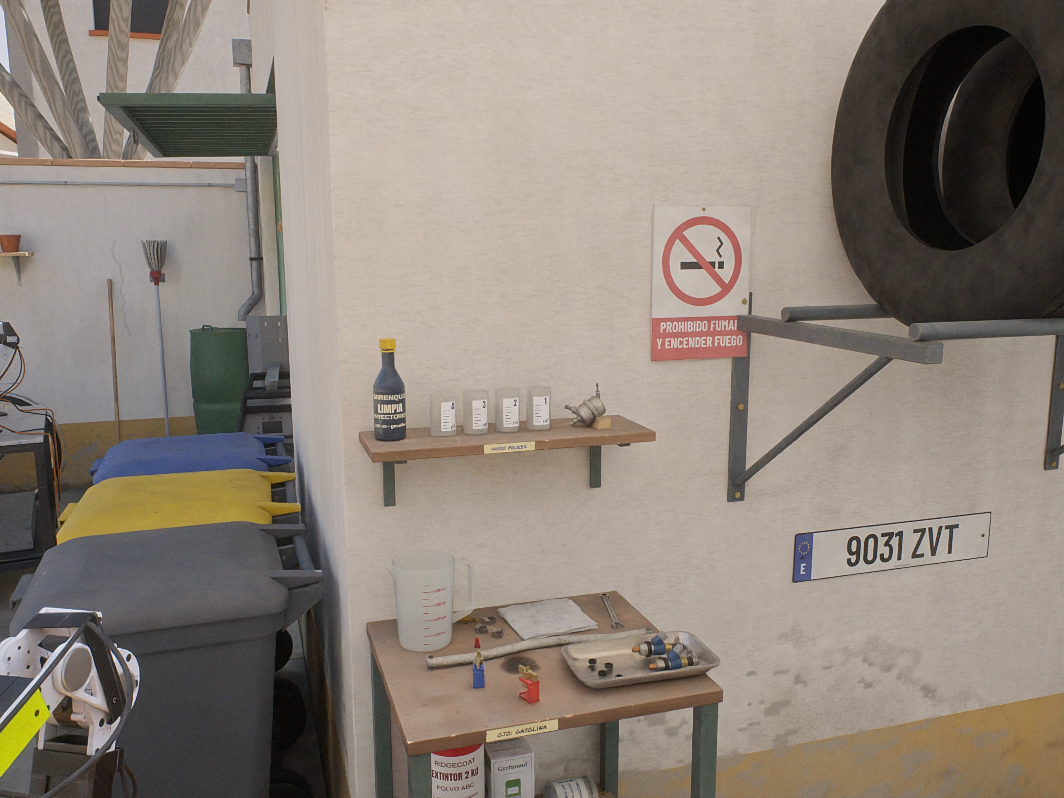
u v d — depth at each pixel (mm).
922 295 1573
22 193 5403
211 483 2435
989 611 2178
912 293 1596
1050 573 2217
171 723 1747
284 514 2380
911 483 2045
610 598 1815
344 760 1984
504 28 1608
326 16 1518
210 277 5793
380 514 1687
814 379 1922
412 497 1700
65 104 6544
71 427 5693
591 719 1385
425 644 1575
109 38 6265
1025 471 2139
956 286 1499
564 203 1694
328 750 2447
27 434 3911
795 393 1914
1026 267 1364
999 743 2258
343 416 1636
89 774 935
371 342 1630
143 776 1751
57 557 1897
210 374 5510
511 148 1647
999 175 1773
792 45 1780
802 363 1907
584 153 1690
